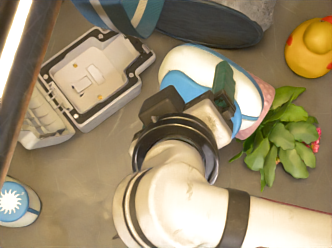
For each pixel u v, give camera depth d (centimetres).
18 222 105.9
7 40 29.7
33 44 30.1
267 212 51.7
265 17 100.2
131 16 82.2
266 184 109.8
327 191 109.5
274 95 102.9
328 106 112.1
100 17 63.2
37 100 106.9
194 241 51.0
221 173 110.2
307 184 109.8
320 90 112.6
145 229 50.1
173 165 51.4
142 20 82.0
